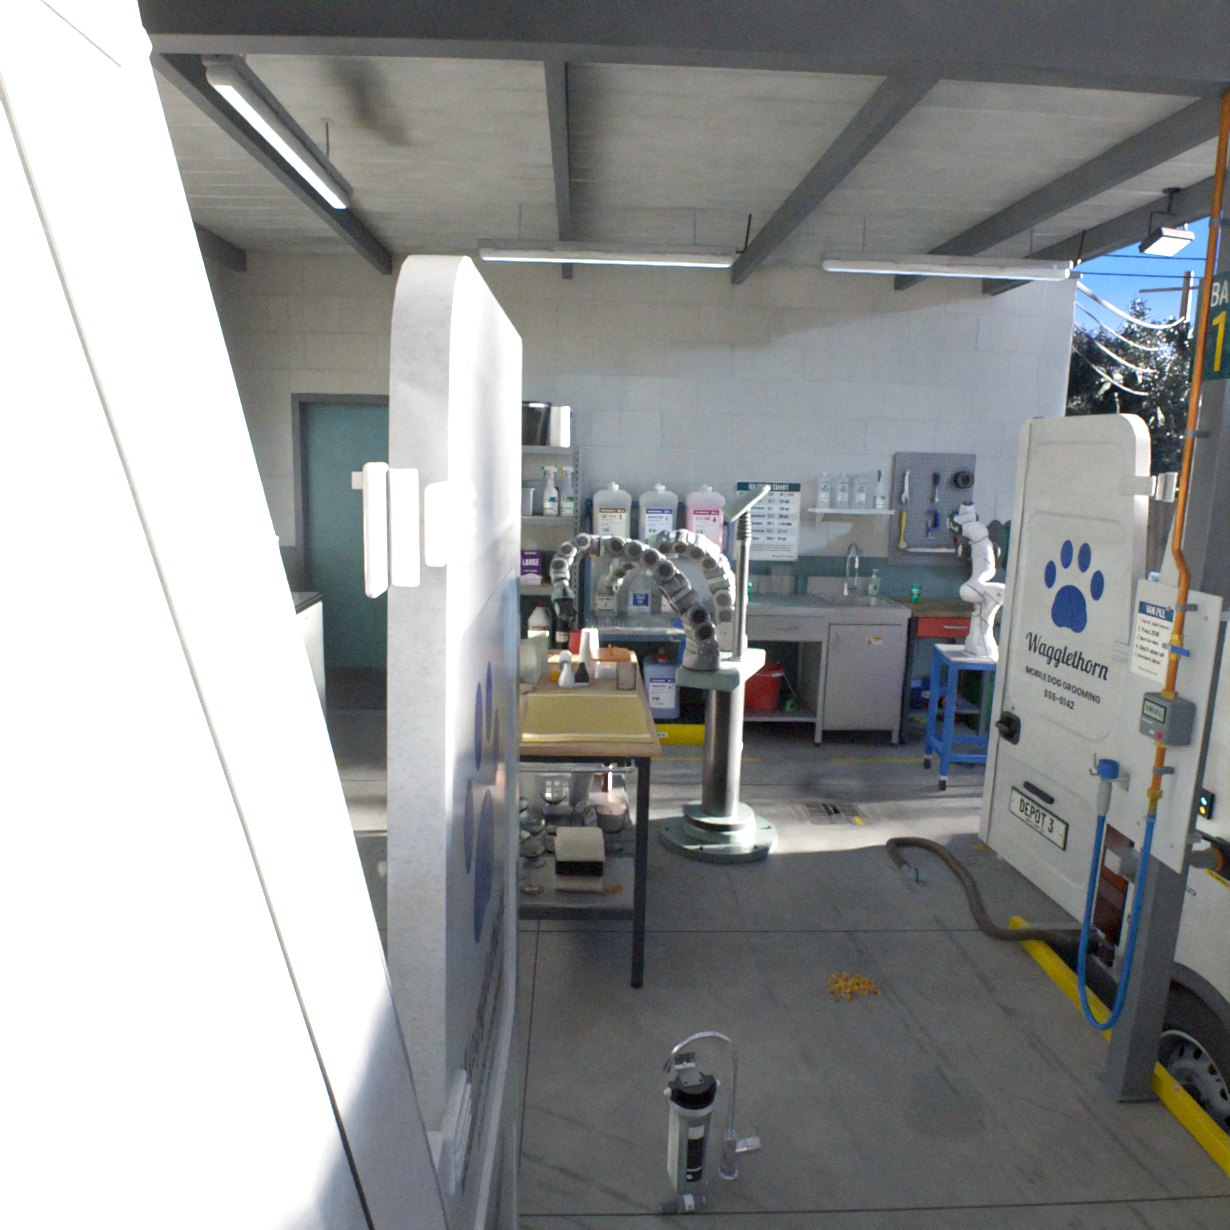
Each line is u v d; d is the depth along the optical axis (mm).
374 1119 540
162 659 340
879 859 4021
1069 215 4237
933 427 5835
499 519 1316
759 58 1993
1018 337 5747
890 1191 2167
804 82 2829
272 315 5571
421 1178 633
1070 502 3537
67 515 285
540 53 1995
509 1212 1697
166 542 353
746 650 4229
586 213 4487
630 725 3028
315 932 475
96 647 295
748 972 3113
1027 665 3859
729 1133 2193
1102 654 3356
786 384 5755
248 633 428
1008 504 5945
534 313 5624
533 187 4058
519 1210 2093
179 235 392
